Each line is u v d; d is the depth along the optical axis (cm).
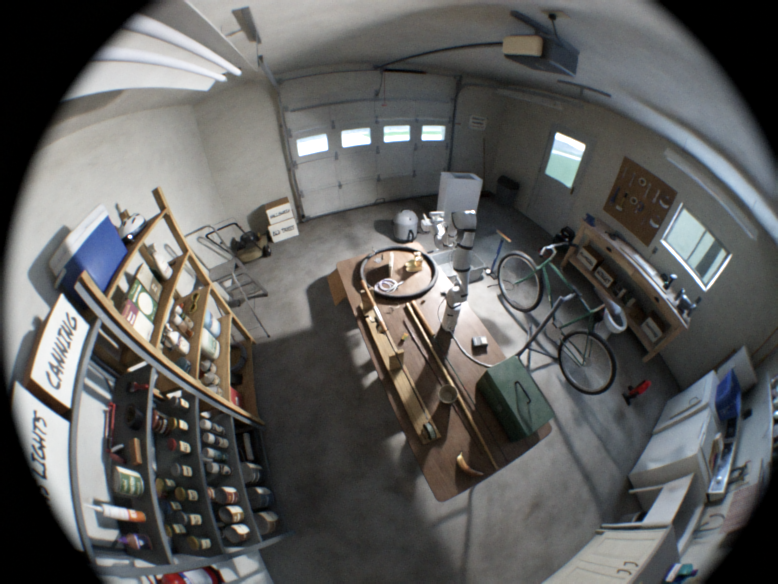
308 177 316.6
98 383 41.7
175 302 135.4
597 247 288.9
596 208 263.9
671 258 168.2
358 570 99.7
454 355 137.2
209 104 153.1
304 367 207.4
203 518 53.3
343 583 90.1
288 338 226.5
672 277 154.9
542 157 313.6
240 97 171.8
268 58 97.7
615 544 63.0
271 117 219.2
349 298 163.4
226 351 153.6
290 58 118.1
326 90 221.3
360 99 248.7
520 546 107.3
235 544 68.1
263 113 208.6
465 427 110.5
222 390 133.1
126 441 40.1
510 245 339.5
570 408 181.1
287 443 162.0
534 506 128.8
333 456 159.4
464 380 127.2
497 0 28.0
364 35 91.2
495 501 136.2
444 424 111.7
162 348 109.3
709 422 62.1
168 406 85.4
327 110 244.9
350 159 322.7
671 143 97.4
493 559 103.1
